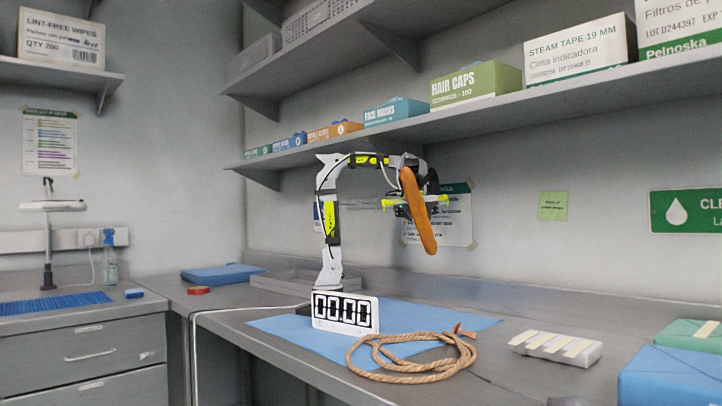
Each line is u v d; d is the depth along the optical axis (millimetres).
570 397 551
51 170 1816
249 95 2003
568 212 1044
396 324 1085
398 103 1227
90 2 1827
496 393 659
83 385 1314
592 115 997
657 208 893
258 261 2257
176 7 2205
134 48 2062
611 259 968
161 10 2153
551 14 1069
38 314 1275
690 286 849
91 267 1884
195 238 2235
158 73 2136
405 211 1117
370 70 1604
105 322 1366
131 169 2038
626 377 567
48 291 1686
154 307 1452
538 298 1076
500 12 1181
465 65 1275
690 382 526
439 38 1349
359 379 735
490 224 1215
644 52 700
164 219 2134
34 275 1740
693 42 645
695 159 841
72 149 1873
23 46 1525
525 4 1123
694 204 841
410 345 911
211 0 2336
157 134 2125
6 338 1189
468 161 1271
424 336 940
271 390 2224
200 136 2273
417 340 939
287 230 2078
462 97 1039
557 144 1064
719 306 790
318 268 1829
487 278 1223
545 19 1081
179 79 2207
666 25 673
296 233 2015
